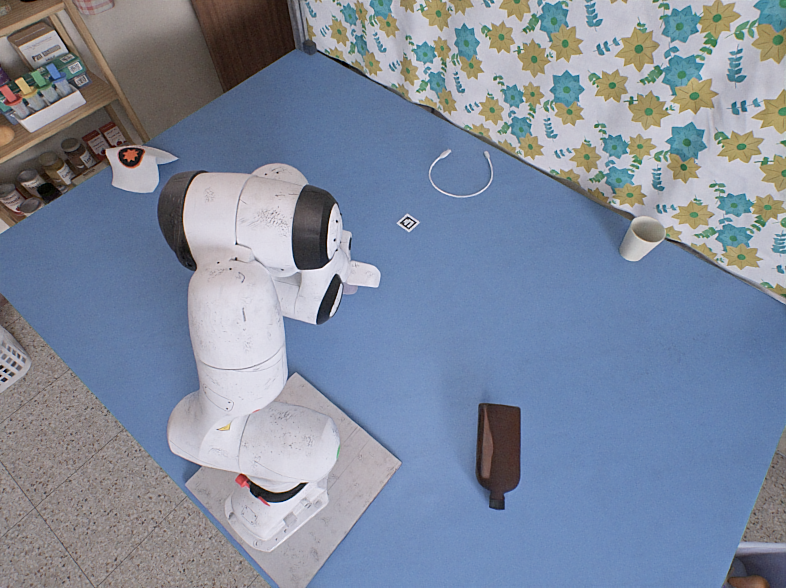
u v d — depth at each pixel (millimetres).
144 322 1167
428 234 1318
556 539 933
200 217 519
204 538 1665
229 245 524
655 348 1147
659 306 1208
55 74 1567
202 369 549
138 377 1094
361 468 986
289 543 914
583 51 1121
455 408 1065
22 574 1603
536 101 1299
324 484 948
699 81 1012
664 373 1114
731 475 999
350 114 1571
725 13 900
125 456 1804
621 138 1214
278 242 525
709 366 1125
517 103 1347
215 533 1674
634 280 1247
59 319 1168
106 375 1095
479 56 1317
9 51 1631
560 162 1391
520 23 1182
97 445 1824
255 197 520
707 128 1063
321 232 525
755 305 1213
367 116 1567
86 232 1307
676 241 1406
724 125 1029
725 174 1103
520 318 1185
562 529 942
